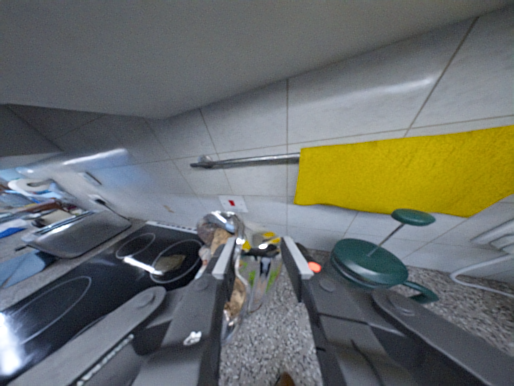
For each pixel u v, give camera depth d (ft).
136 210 2.270
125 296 1.161
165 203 1.666
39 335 0.979
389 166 0.459
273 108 0.568
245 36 0.259
